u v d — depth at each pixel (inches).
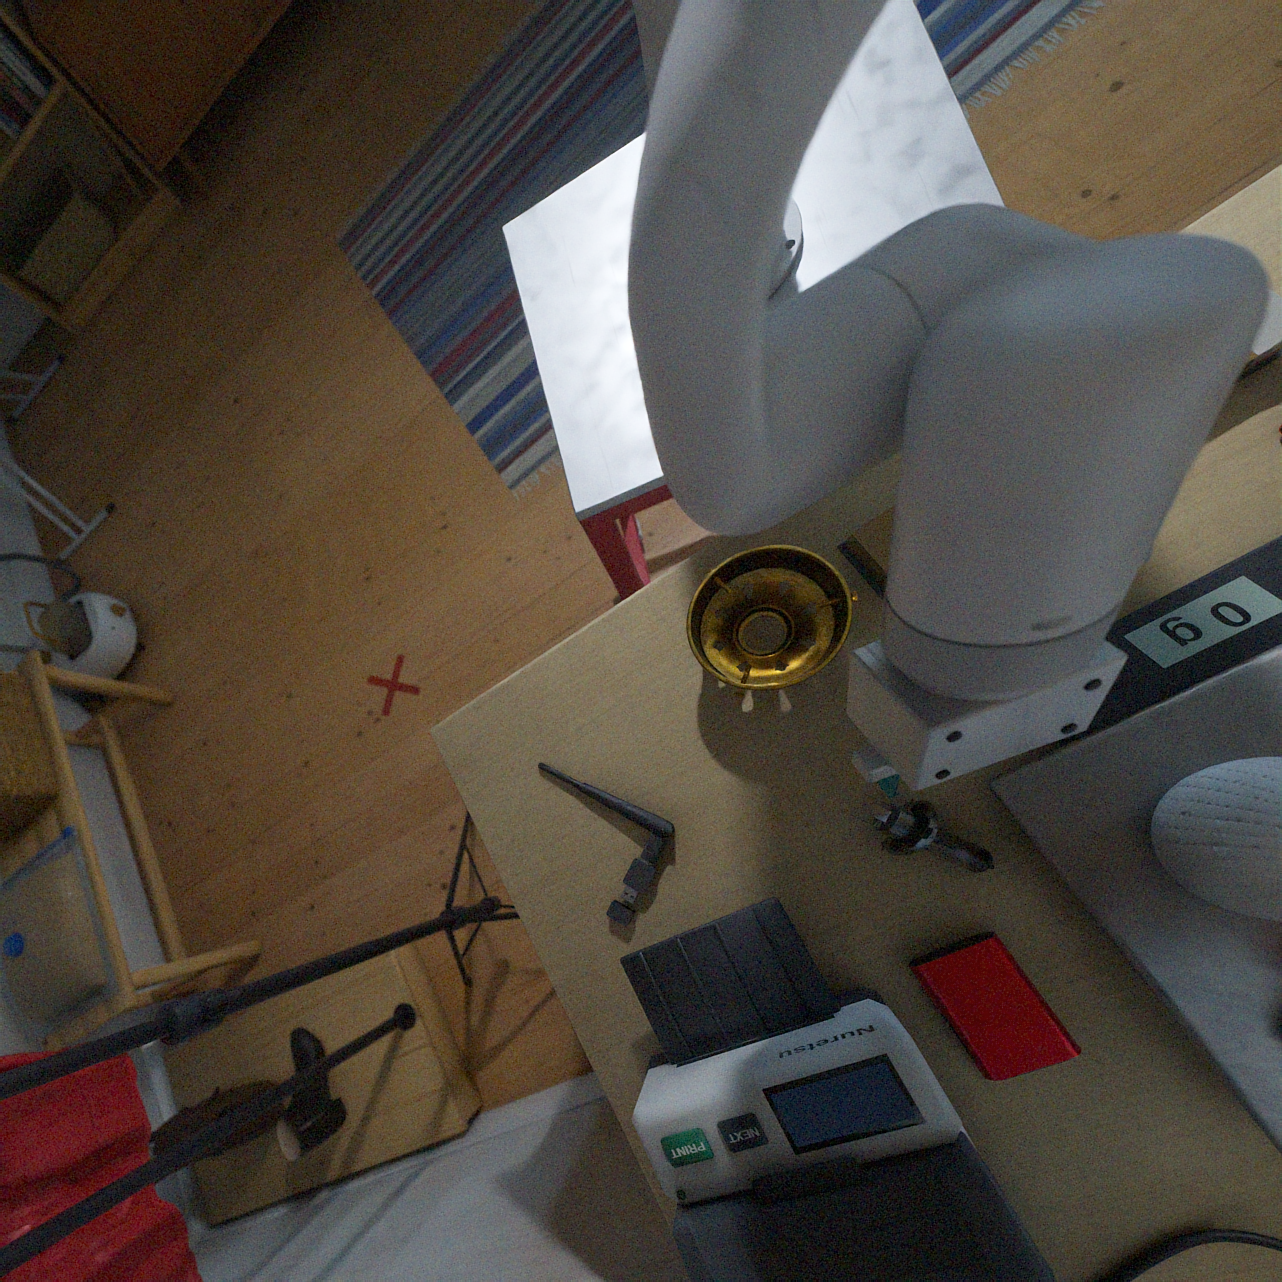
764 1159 13.72
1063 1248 14.47
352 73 75.40
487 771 21.90
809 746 17.61
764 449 8.19
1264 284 5.68
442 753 22.75
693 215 6.73
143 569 84.57
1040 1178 14.74
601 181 23.71
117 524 87.90
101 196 90.08
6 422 103.18
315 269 75.30
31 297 88.75
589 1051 19.55
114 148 84.91
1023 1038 14.57
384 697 65.59
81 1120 34.24
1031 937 15.18
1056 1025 14.37
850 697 12.51
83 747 82.96
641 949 17.49
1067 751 14.00
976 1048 14.94
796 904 17.42
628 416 22.45
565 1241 30.21
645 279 7.72
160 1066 69.26
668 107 6.65
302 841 68.71
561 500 58.73
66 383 96.48
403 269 69.23
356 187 73.53
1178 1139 13.81
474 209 65.76
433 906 60.96
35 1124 32.35
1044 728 10.64
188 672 78.97
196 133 87.67
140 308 89.87
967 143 18.59
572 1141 42.06
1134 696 13.94
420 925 38.44
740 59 5.87
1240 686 12.90
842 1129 13.12
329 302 73.84
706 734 18.84
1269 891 11.08
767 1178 13.40
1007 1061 14.65
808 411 8.21
